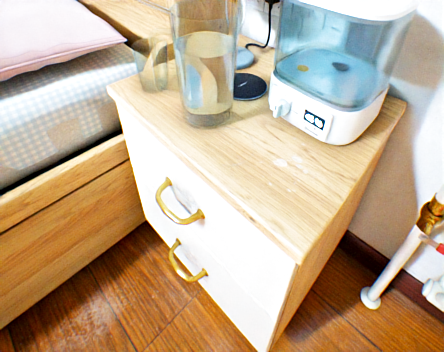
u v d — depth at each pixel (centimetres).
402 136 59.4
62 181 60.2
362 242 78.2
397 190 65.0
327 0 35.1
